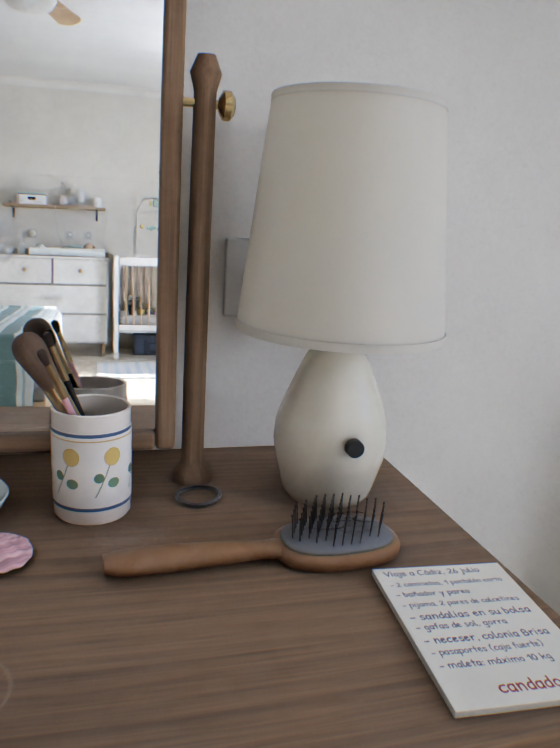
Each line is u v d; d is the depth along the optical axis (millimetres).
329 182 486
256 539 529
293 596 453
